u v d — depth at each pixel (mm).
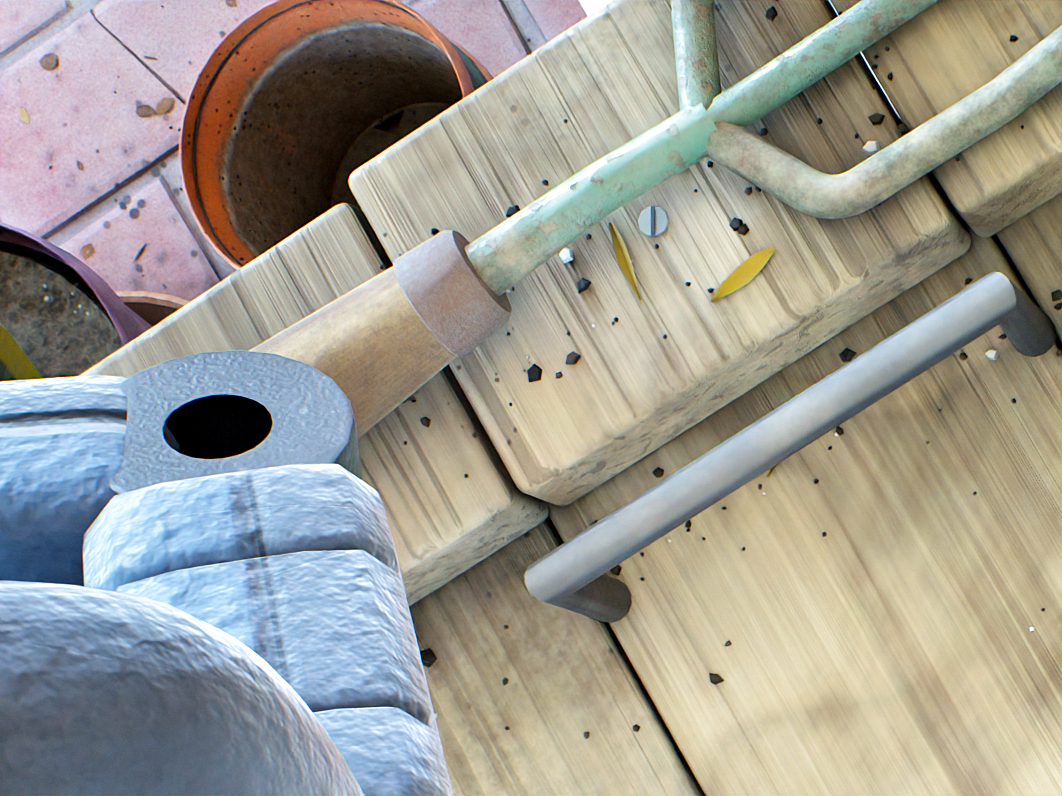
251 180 1421
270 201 1436
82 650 127
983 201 591
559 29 1546
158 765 127
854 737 618
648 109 604
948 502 617
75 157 1595
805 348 616
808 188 584
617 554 584
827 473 623
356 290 590
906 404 620
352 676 158
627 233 603
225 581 163
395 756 154
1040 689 611
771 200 598
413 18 1364
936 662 616
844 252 594
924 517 618
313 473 171
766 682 622
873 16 586
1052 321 616
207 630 134
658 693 627
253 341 618
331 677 158
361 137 1491
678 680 626
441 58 1403
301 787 134
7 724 123
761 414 626
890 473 620
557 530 635
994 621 614
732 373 605
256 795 131
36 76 1603
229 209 1395
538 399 605
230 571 164
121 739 126
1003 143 589
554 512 634
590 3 1277
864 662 619
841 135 596
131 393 178
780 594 623
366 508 171
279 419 177
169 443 179
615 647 631
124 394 178
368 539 168
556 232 586
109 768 125
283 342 589
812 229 596
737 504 626
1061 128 587
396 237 613
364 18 1386
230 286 619
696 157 589
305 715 137
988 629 614
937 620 616
